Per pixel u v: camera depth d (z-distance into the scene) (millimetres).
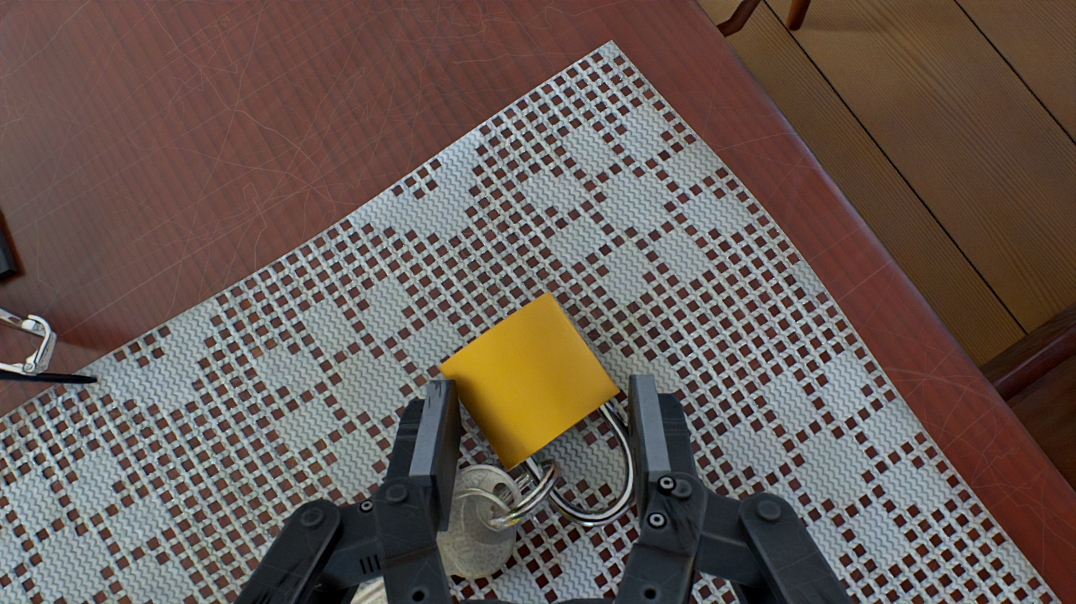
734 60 235
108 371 217
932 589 207
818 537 209
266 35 237
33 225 226
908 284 223
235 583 207
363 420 215
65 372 218
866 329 220
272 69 235
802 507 210
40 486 212
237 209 227
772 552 147
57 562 208
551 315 208
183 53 236
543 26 237
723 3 1070
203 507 211
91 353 219
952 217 1013
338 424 215
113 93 233
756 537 150
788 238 225
